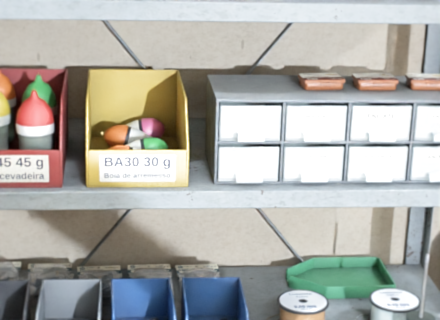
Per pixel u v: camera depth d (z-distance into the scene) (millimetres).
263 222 1977
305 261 1957
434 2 1477
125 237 1957
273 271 1967
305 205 1534
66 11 1404
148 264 1936
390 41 1887
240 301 1725
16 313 1738
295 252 1988
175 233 1965
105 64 1845
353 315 1802
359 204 1543
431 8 1457
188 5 1419
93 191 1493
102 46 1834
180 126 1638
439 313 1820
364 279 1936
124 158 1499
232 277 1759
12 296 1727
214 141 1529
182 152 1506
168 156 1505
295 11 1437
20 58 1825
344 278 1938
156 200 1506
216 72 1871
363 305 1841
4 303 1729
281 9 1434
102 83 1707
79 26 1818
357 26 1872
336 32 1871
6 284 1719
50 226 1934
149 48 1844
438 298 1878
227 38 1853
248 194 1519
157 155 1503
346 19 1449
